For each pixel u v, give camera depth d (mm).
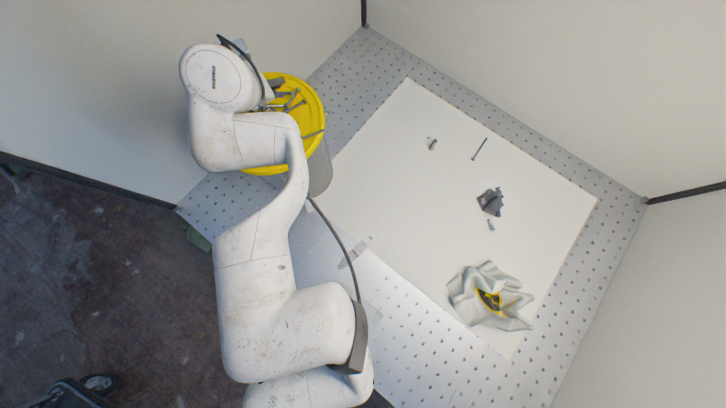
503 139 1066
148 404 1516
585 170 1036
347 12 1078
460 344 853
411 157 1035
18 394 1516
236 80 269
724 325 583
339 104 1097
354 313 282
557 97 907
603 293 907
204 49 251
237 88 272
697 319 632
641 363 674
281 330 229
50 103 521
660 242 852
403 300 887
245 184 991
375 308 878
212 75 260
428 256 929
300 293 261
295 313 237
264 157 311
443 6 908
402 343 851
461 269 919
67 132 571
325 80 1129
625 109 799
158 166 805
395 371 828
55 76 503
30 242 1755
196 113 269
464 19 897
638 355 692
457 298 841
